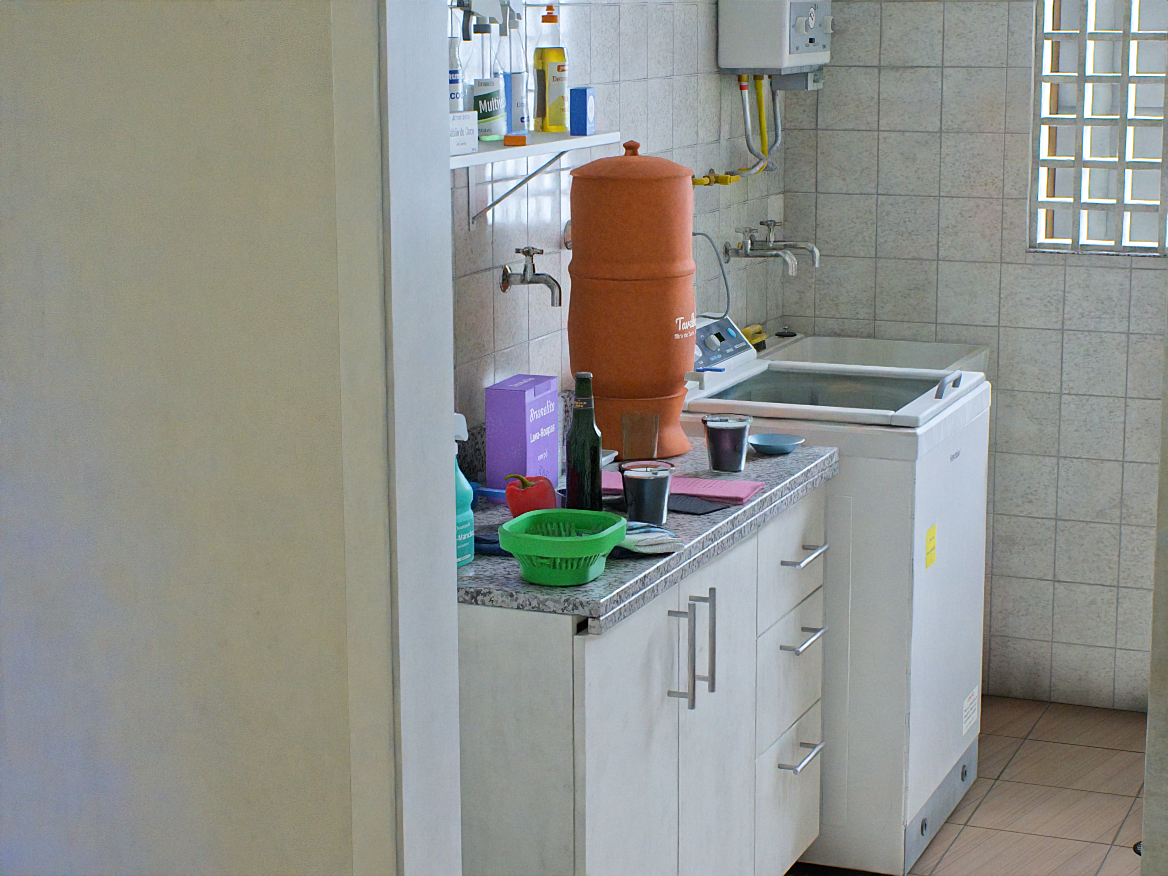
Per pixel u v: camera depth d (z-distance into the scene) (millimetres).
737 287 5323
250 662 2669
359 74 2463
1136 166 5296
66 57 2617
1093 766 5110
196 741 2719
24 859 2852
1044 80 5341
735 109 5222
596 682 3227
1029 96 5330
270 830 2701
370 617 2580
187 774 2733
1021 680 5591
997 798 4909
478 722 3263
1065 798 4907
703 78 5008
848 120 5506
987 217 5419
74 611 2754
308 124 2512
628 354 4051
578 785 3221
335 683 2629
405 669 2604
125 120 2602
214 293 2598
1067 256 5362
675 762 3563
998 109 5363
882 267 5539
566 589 3211
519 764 3249
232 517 2642
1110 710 5507
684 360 4103
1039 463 5477
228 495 2639
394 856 2629
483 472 3914
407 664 2608
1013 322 5440
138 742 2752
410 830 2645
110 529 2712
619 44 4544
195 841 2746
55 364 2700
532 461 3757
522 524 3307
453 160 3334
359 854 2643
